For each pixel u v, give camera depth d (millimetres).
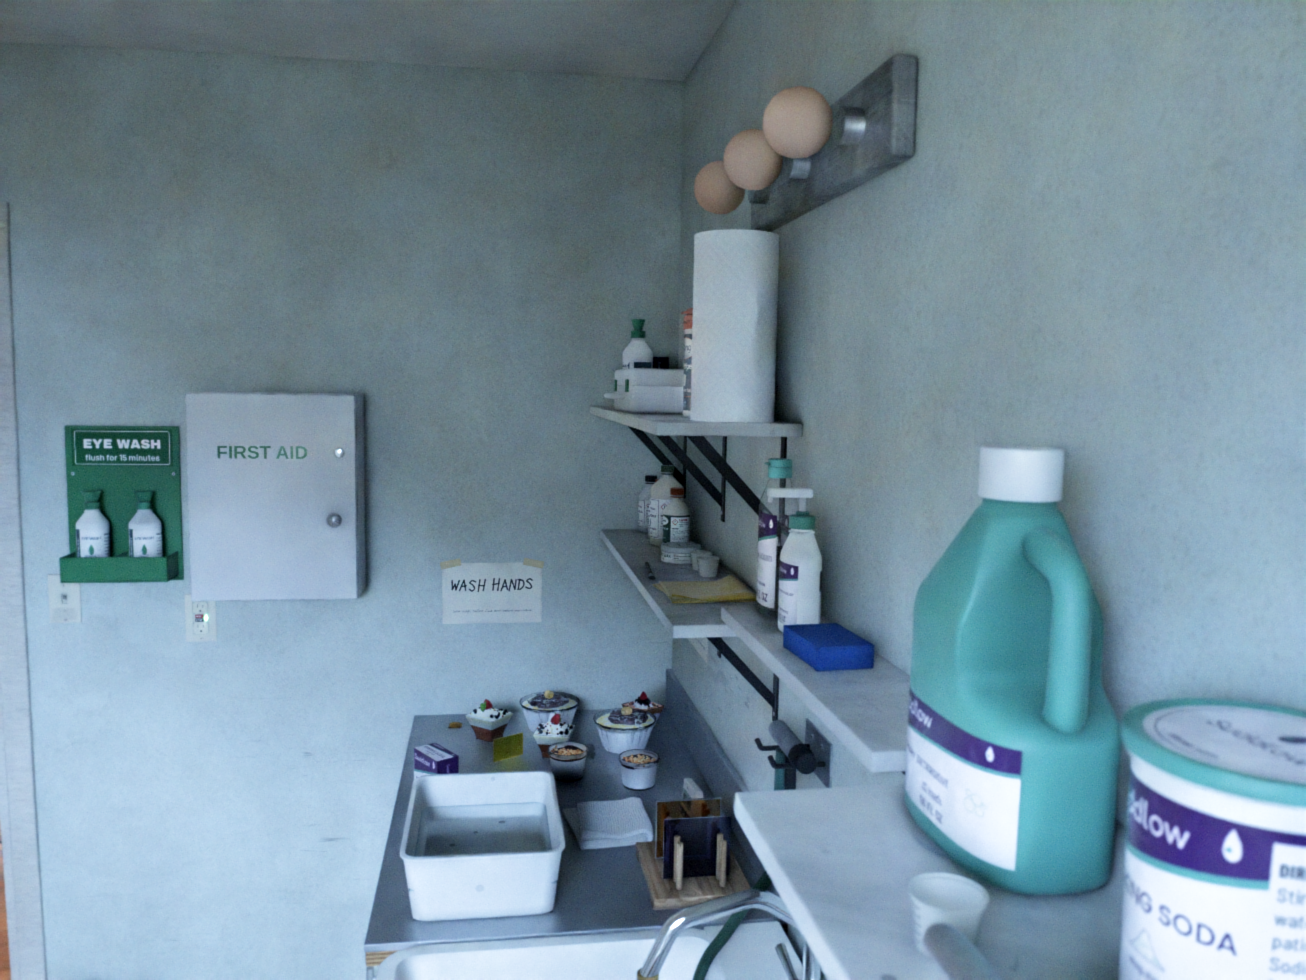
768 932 1491
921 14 1072
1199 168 649
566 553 2467
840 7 1321
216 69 2229
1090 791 611
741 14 1844
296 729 2408
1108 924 587
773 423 1474
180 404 2291
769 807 748
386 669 2427
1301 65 564
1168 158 679
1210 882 443
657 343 2449
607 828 1791
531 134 2352
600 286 2413
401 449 2379
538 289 2391
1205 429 645
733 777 1834
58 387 2246
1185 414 664
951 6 1002
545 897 1524
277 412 2183
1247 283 608
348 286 2322
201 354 2287
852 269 1280
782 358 1587
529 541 2449
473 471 2411
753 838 721
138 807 2368
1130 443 722
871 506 1216
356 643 2409
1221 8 627
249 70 2240
